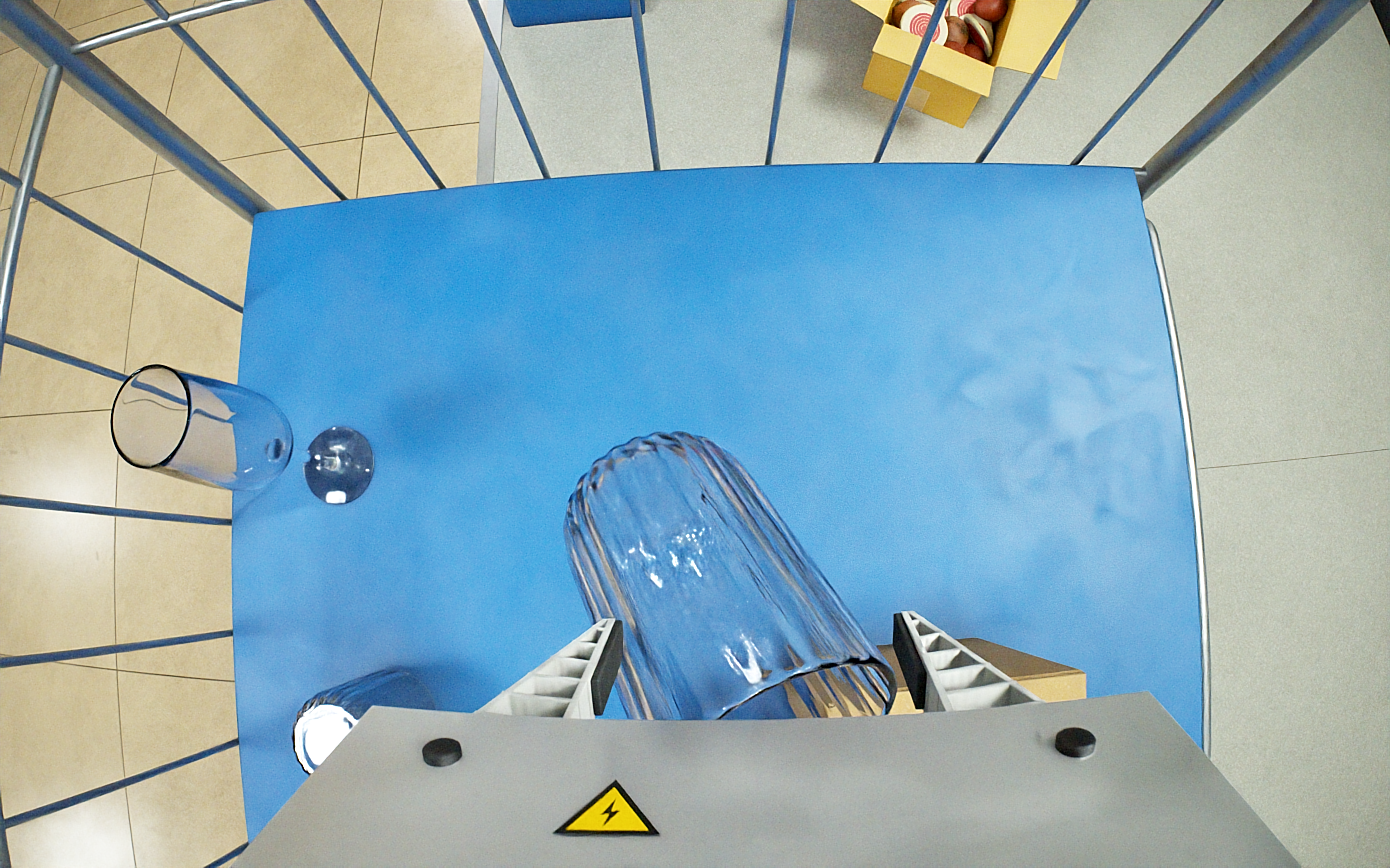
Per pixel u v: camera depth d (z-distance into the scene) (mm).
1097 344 533
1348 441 1408
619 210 565
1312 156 1534
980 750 101
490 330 552
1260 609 1357
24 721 1408
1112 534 508
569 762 106
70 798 330
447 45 1655
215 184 521
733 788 98
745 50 1619
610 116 1600
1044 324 537
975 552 511
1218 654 1346
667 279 554
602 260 558
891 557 513
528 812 94
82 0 1778
